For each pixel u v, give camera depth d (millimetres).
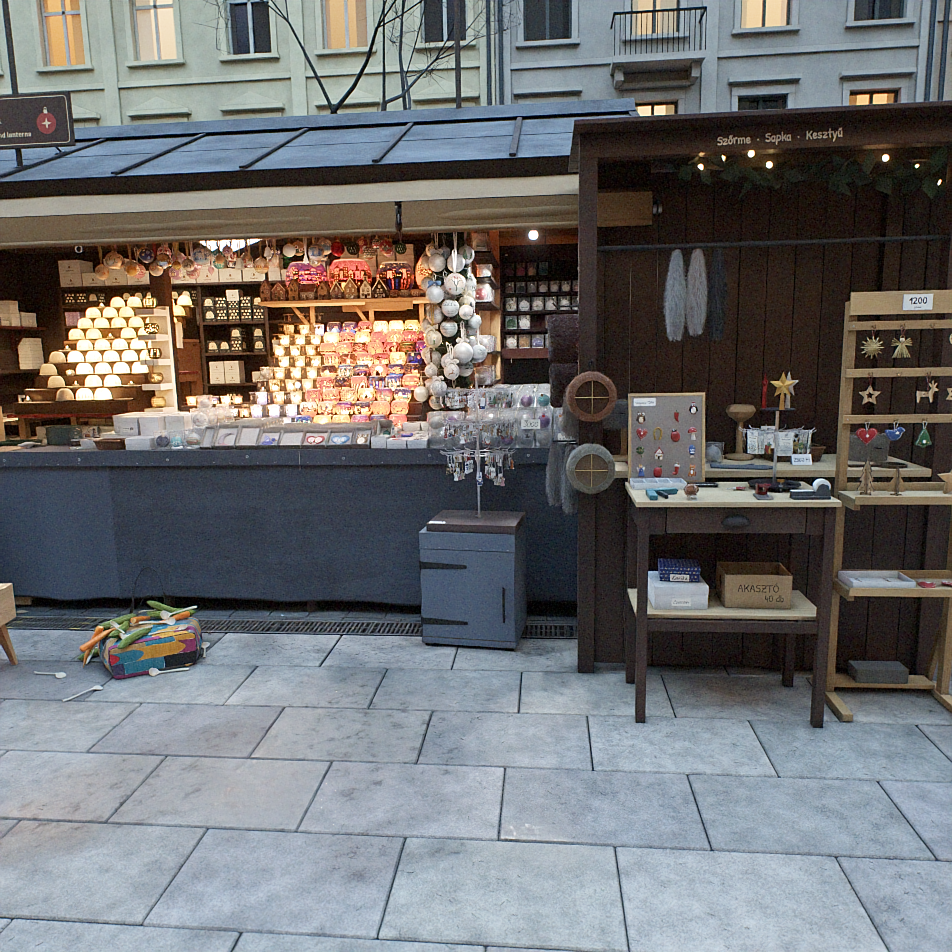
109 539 4130
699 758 2568
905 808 2269
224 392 6977
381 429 4139
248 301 6583
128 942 1811
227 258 4408
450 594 3524
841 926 1816
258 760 2614
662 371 3615
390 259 6400
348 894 1958
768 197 3441
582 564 3181
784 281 3494
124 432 4199
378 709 2978
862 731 2725
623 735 2731
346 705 3008
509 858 2083
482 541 3446
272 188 4138
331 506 3972
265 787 2450
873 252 3436
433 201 3360
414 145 4520
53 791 2452
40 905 1940
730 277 3514
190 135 5413
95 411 4798
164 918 1888
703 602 2811
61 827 2262
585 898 1926
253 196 3872
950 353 2901
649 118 2752
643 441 3011
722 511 2664
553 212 3315
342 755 2635
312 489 3965
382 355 5032
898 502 2668
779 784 2407
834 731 2729
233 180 4204
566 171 4036
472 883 1988
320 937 1815
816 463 3182
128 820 2290
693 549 3147
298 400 4795
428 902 1923
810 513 2636
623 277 3561
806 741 2664
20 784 2497
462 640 3549
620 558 3184
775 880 1977
